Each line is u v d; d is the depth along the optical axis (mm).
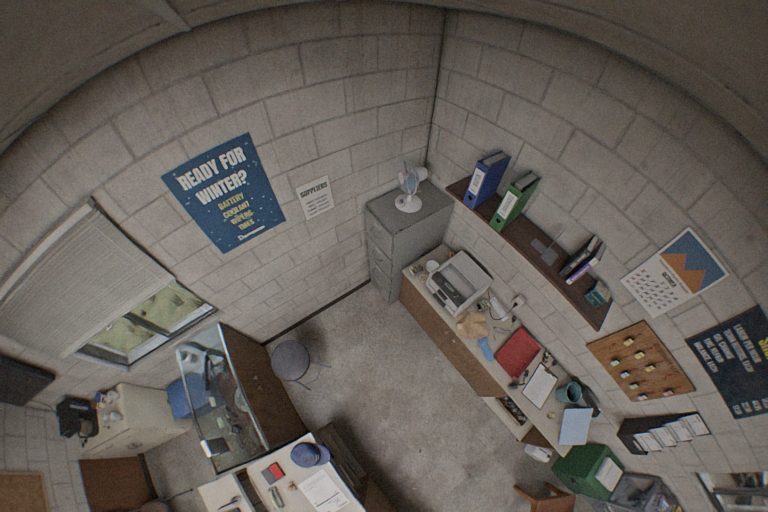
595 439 1298
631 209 691
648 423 753
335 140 1175
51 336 500
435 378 2159
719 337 392
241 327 1800
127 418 965
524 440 1615
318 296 2272
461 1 489
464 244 1907
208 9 264
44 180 307
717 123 249
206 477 1368
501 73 892
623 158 636
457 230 1897
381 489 1519
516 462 1596
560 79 685
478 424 1866
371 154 1405
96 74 288
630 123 543
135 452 1178
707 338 450
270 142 956
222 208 1014
